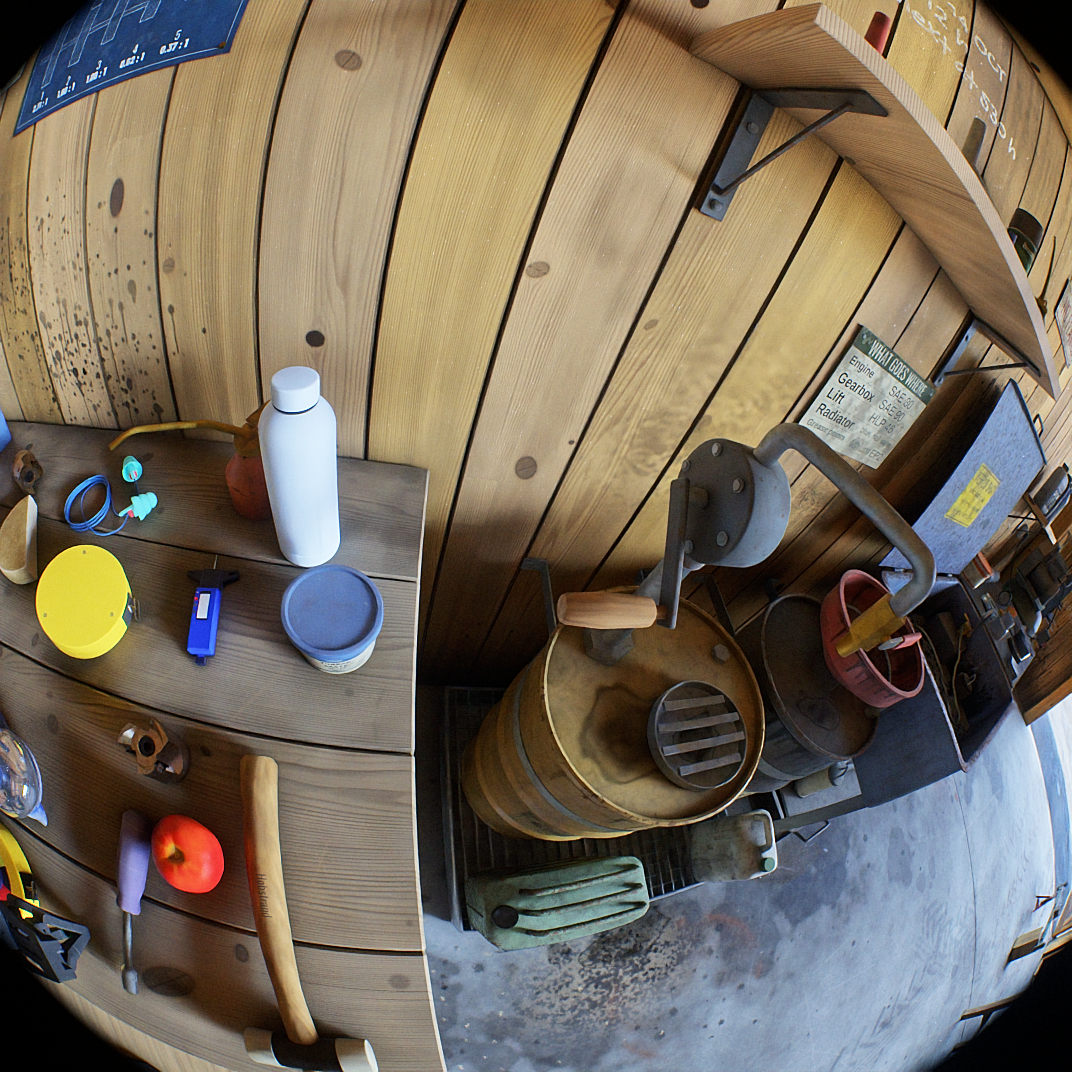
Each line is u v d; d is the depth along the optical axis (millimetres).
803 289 415
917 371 507
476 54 215
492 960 662
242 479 387
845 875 951
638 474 635
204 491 422
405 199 320
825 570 966
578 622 312
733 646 616
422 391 490
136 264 278
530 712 511
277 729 294
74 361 324
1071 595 1809
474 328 438
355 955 180
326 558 416
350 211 318
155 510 377
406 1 156
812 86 164
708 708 530
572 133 287
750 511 310
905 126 128
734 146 285
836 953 678
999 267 196
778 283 413
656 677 548
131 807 179
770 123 263
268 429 288
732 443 337
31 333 255
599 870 644
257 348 410
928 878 885
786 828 819
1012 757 1577
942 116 172
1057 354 425
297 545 379
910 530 247
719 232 368
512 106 262
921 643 909
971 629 864
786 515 322
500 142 290
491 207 340
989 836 1024
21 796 88
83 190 170
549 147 297
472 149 292
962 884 800
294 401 282
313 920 190
